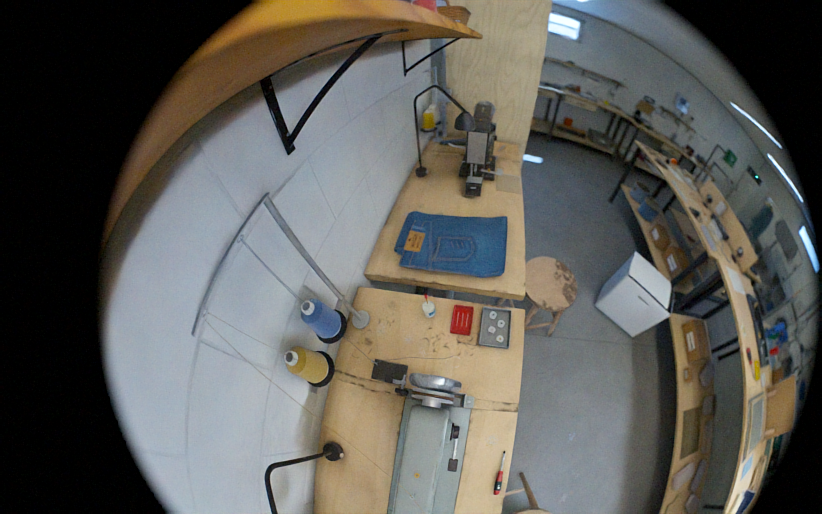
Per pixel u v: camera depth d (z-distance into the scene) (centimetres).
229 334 24.5
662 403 119.7
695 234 169.6
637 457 103.2
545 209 201.4
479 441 54.1
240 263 26.0
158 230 8.4
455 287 75.8
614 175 250.8
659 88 143.4
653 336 145.3
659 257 145.3
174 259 12.4
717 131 128.2
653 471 94.7
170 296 12.2
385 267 77.5
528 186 217.0
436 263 75.0
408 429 35.2
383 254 80.0
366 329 67.5
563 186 222.1
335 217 53.2
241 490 17.9
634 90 174.0
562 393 129.3
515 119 106.8
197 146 10.1
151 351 8.1
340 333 50.2
